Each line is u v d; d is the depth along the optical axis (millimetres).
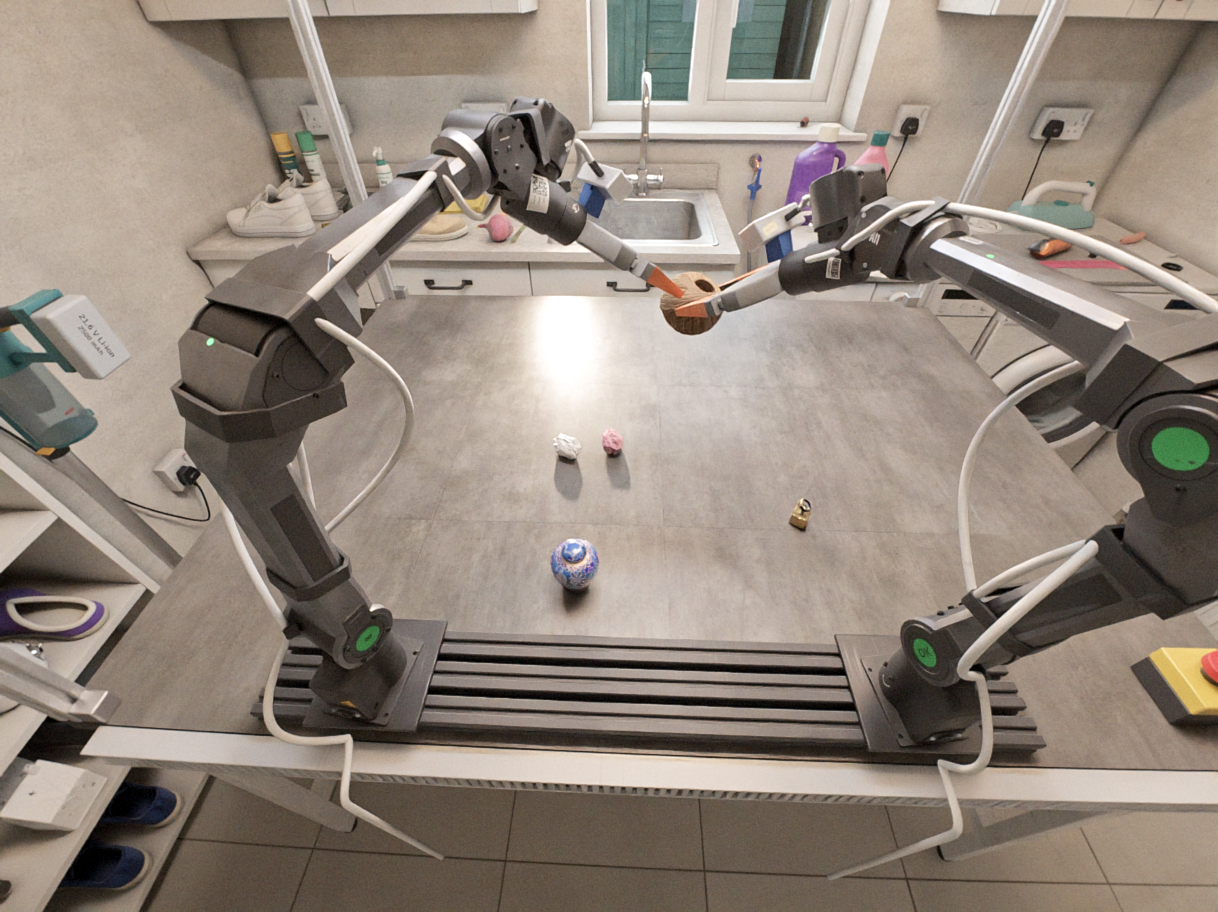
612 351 1127
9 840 875
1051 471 846
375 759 539
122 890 1003
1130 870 1076
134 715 568
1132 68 1493
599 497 810
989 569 706
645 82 1376
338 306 335
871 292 1403
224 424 305
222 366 308
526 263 1416
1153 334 268
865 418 951
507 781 535
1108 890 1053
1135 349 263
